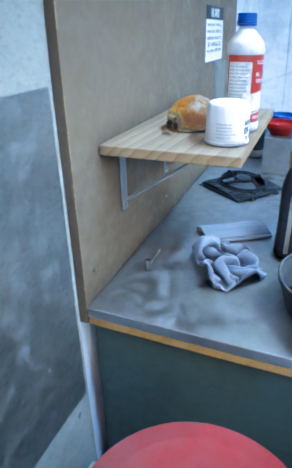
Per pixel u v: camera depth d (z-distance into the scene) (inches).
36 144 21.66
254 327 27.26
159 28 34.27
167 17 35.57
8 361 22.32
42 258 23.85
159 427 20.94
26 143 20.88
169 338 27.79
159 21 34.03
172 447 19.58
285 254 34.62
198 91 48.52
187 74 43.48
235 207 45.63
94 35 24.83
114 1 26.39
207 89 52.33
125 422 34.61
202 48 47.32
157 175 39.57
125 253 35.00
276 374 26.03
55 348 26.91
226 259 32.32
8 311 21.67
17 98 19.70
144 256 36.14
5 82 18.83
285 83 90.69
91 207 27.94
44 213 23.32
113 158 29.96
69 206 26.16
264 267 34.05
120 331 29.39
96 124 26.82
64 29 21.87
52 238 24.49
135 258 35.86
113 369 32.14
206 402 29.67
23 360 23.67
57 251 25.24
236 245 34.97
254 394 27.51
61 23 21.52
